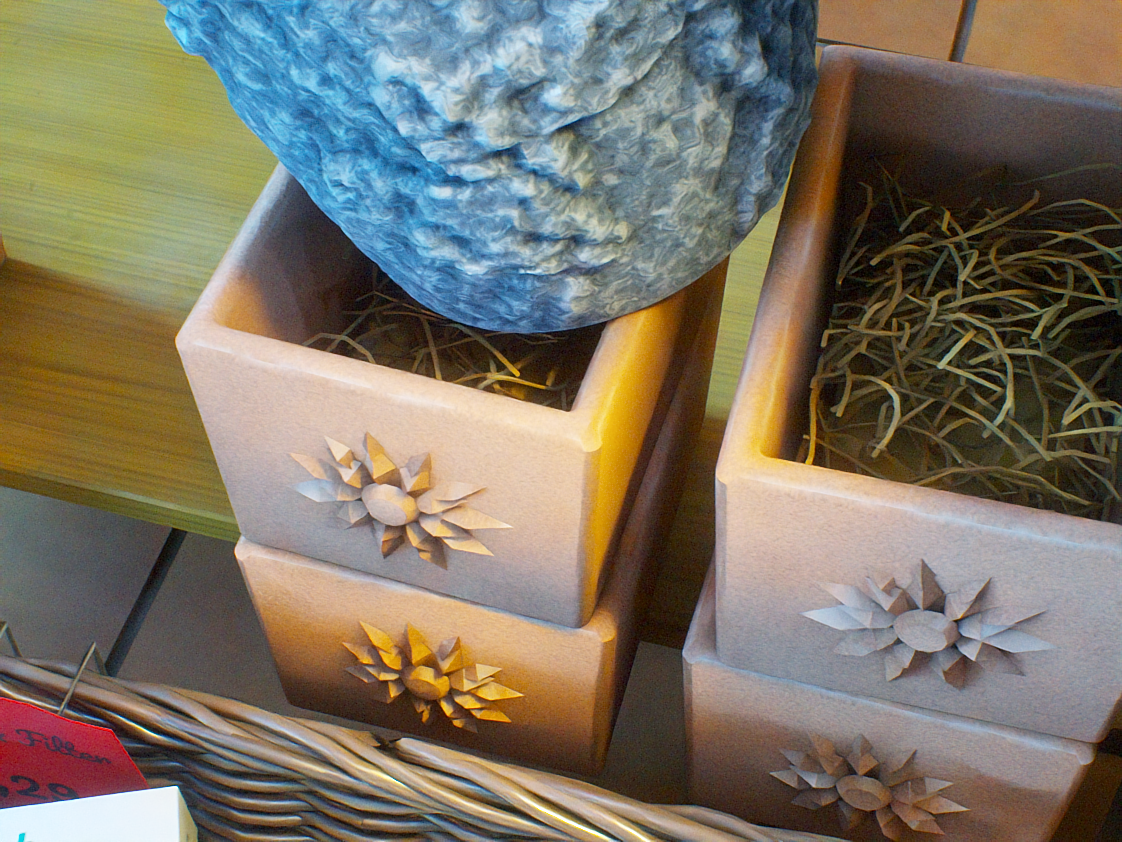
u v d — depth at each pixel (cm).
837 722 67.3
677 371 72.7
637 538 70.2
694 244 59.5
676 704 97.0
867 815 71.9
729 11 53.5
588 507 61.4
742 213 60.5
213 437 65.2
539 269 57.4
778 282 62.5
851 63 69.1
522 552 64.6
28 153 98.6
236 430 64.3
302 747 64.5
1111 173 69.6
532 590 66.3
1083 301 69.7
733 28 53.7
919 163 71.4
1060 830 92.6
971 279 64.8
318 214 67.7
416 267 59.3
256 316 64.4
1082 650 60.3
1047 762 65.2
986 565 58.0
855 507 57.5
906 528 57.6
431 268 59.2
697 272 61.1
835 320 65.6
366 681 73.8
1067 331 65.4
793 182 65.6
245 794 67.3
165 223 95.5
